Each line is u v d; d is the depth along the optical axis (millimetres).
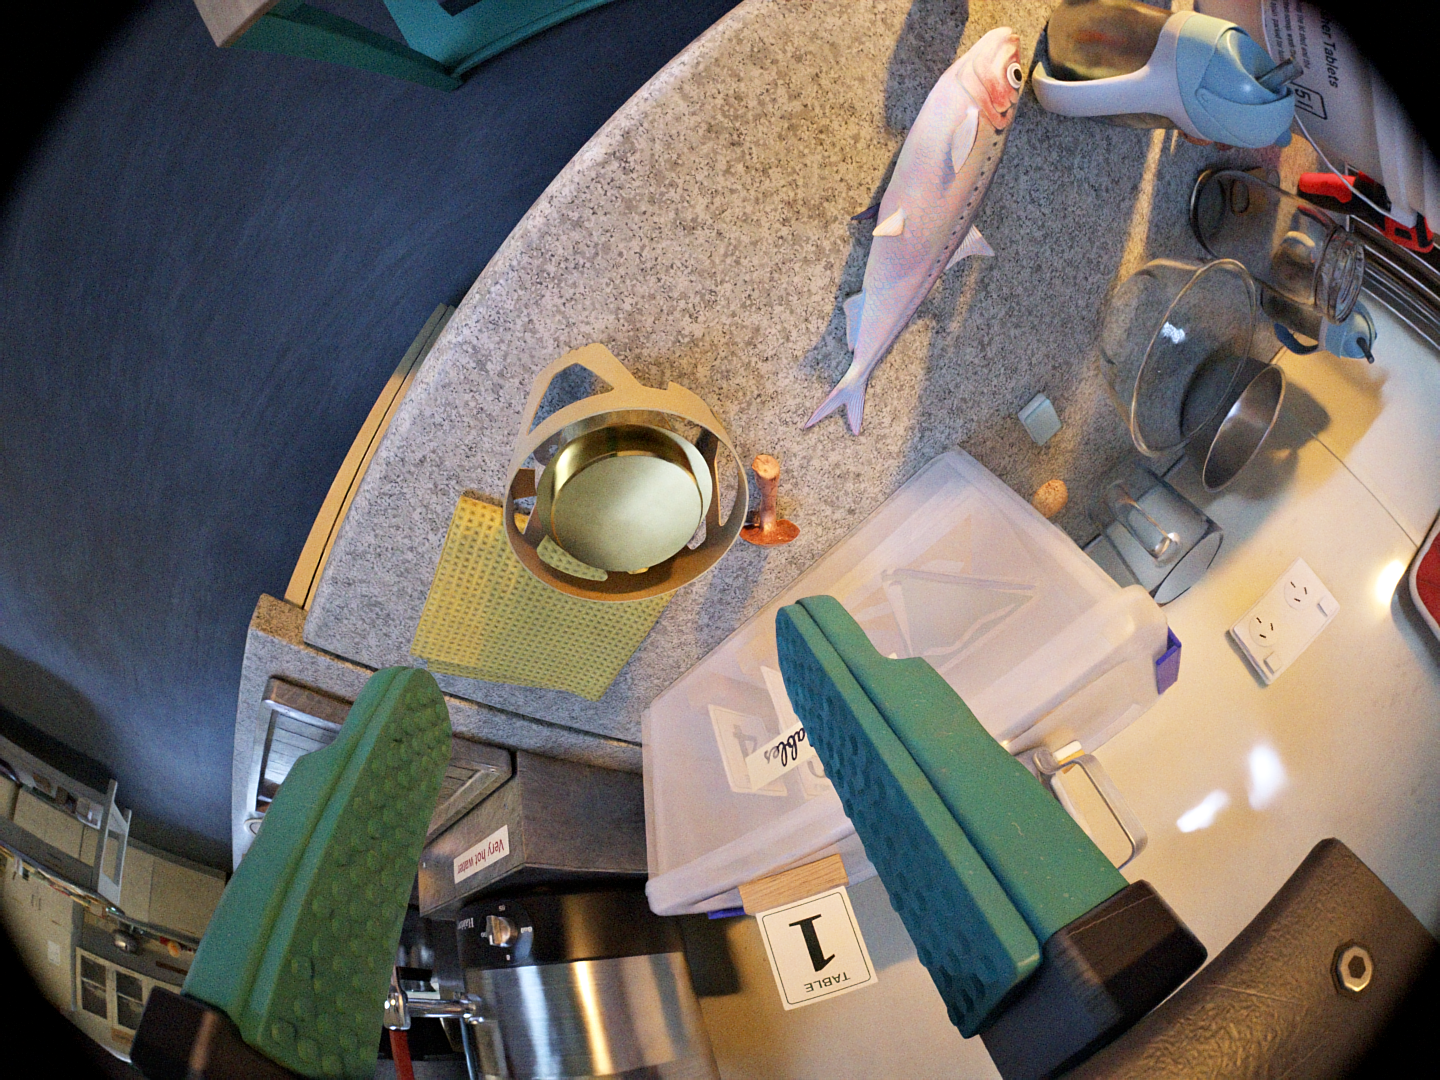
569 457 213
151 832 2272
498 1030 345
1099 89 132
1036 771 280
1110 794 236
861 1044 422
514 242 195
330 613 303
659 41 670
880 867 57
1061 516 441
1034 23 144
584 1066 322
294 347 861
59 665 1039
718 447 279
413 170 718
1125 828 216
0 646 777
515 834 426
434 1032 504
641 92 165
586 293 219
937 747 54
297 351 870
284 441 995
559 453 210
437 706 87
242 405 888
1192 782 334
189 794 1956
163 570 1058
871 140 193
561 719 458
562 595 333
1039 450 369
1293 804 248
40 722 1152
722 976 581
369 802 57
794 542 371
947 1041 368
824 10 143
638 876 492
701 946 625
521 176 801
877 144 194
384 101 596
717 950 606
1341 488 286
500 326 218
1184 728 360
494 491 280
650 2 605
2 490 538
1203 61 85
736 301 241
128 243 488
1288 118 75
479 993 378
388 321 913
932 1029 386
